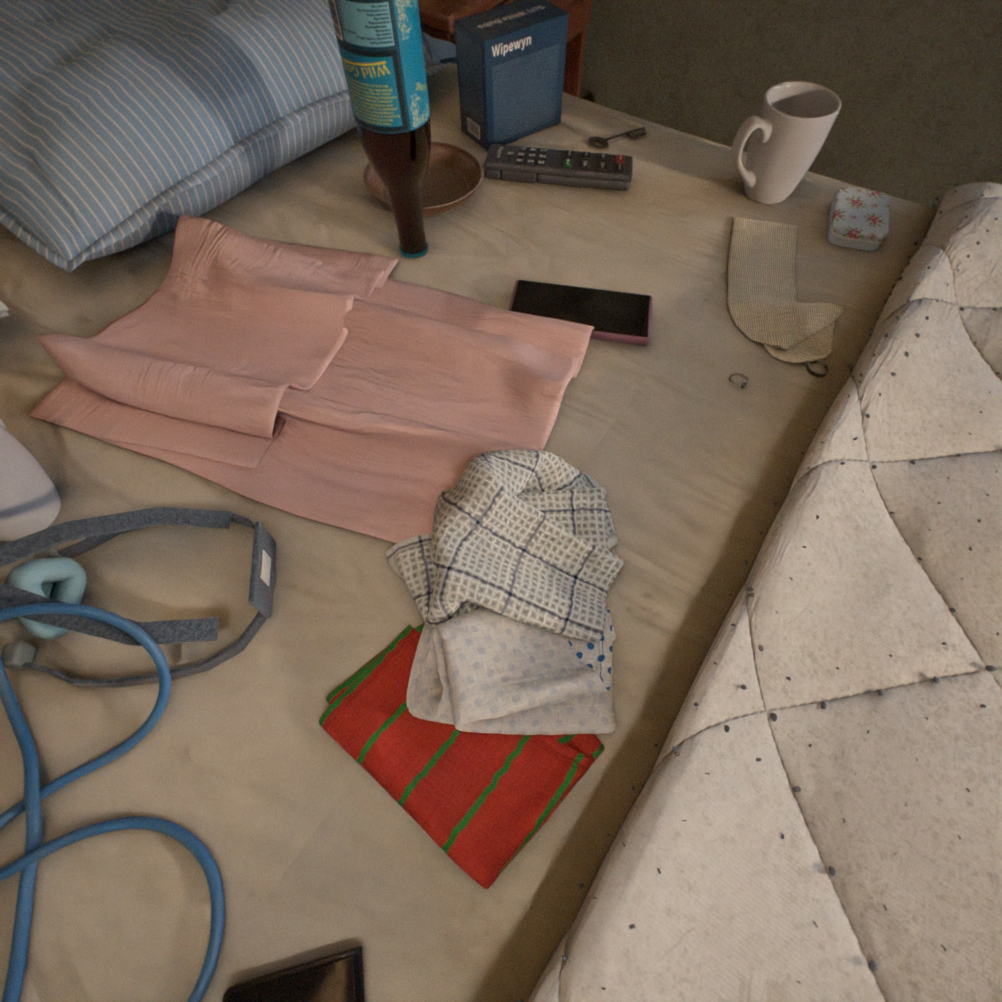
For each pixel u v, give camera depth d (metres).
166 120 0.609
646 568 0.468
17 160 0.575
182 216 0.616
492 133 0.769
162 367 0.522
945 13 1.240
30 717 0.405
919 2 1.248
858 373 0.500
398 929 0.344
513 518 0.435
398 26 0.470
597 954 0.293
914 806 0.355
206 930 0.343
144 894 0.352
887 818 0.352
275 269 0.610
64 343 0.517
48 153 0.569
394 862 0.362
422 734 0.391
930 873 0.339
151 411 0.527
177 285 0.618
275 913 0.346
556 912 0.349
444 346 0.570
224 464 0.511
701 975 0.308
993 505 0.466
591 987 0.288
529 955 0.339
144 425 0.529
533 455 0.468
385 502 0.492
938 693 0.392
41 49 0.609
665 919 0.309
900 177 1.461
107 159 0.583
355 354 0.580
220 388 0.515
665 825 0.322
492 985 0.331
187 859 0.361
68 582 0.435
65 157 0.570
